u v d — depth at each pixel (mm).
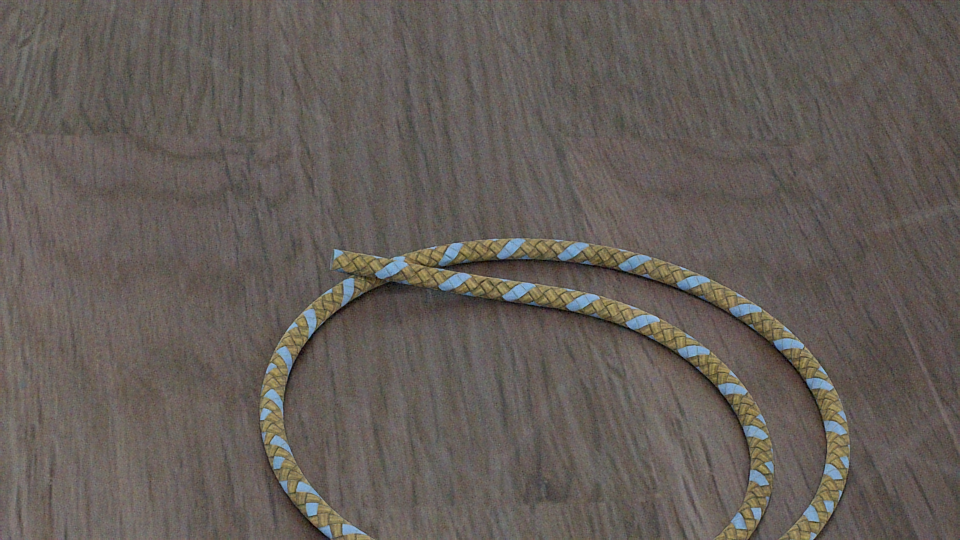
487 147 513
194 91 520
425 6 560
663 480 428
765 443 432
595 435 437
